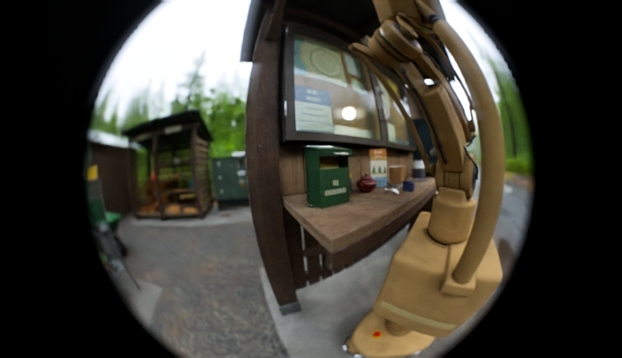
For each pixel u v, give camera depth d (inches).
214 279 31.15
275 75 19.62
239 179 123.47
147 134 52.97
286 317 21.43
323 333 15.75
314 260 27.96
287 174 24.11
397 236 56.85
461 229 5.77
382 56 6.62
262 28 16.43
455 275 2.99
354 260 34.63
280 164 23.45
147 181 72.11
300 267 26.39
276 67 19.49
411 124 9.22
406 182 19.70
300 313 23.17
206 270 34.48
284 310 22.05
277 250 21.52
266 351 8.78
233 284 31.67
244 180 125.82
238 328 14.12
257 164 19.66
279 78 22.05
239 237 67.90
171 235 50.44
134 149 59.22
